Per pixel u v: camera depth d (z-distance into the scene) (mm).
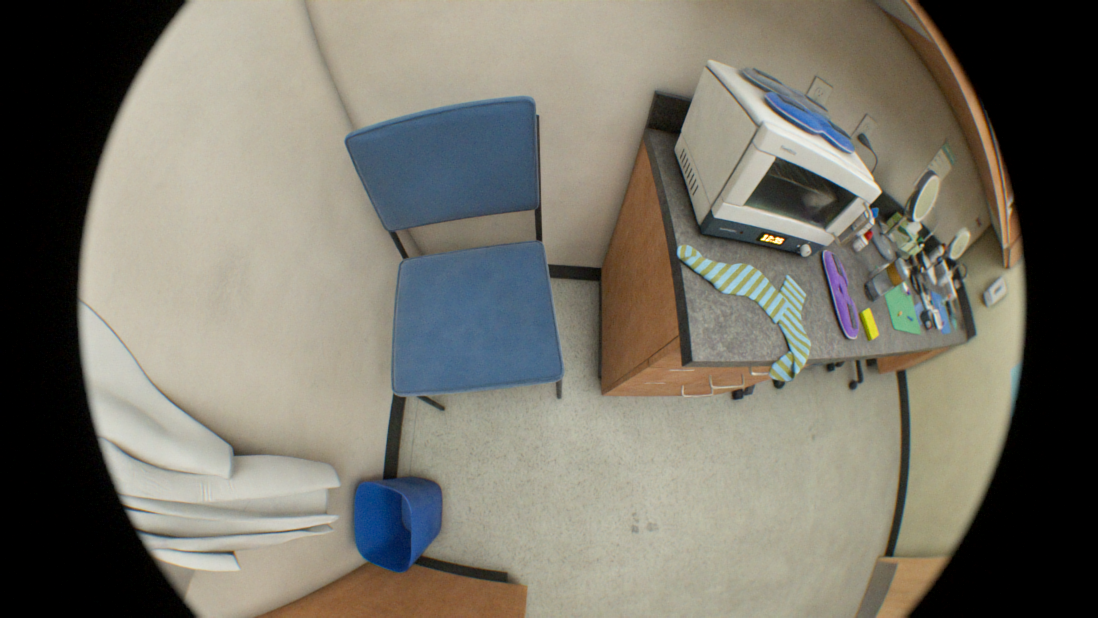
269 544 221
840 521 739
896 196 491
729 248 450
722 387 613
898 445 851
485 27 398
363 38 364
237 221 304
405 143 528
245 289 347
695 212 462
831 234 366
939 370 628
